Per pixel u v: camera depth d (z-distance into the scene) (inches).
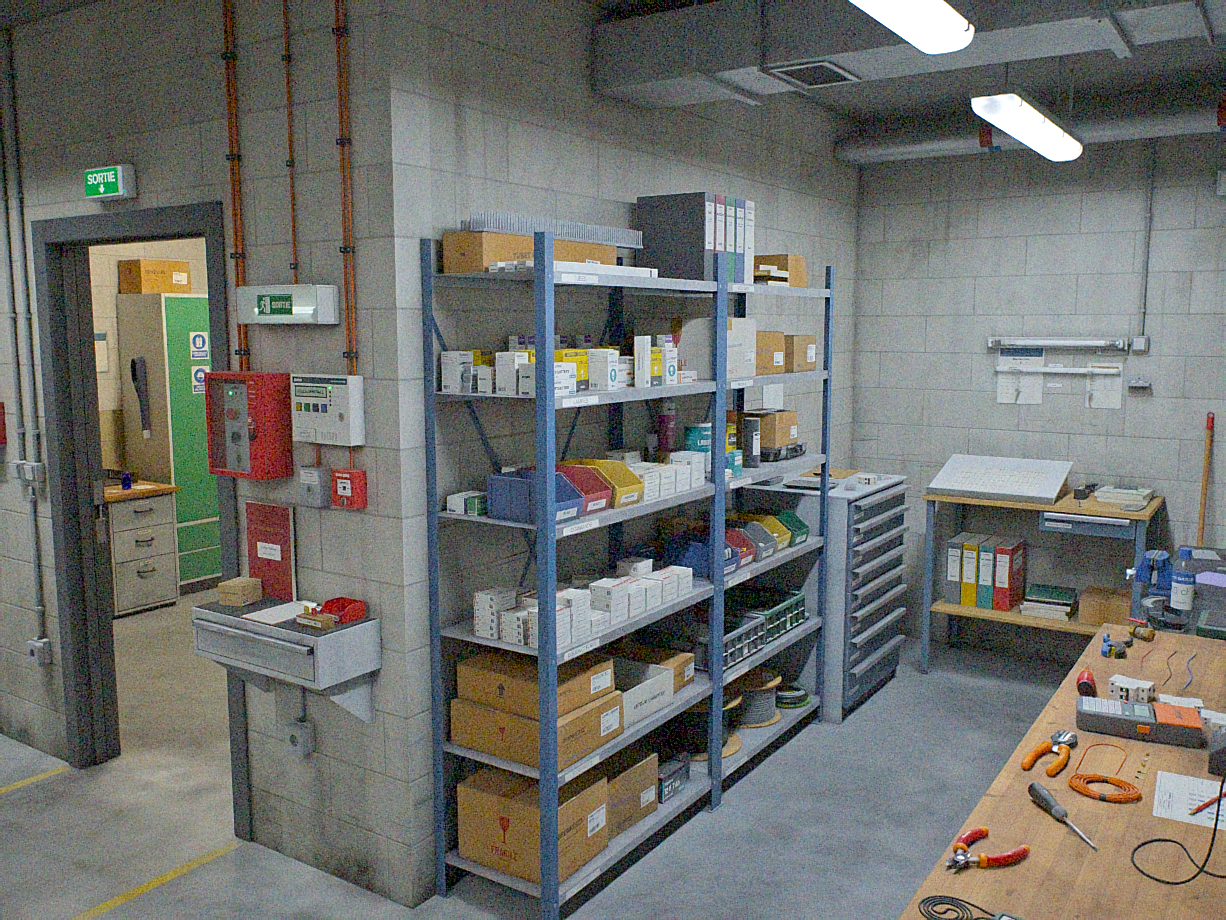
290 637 116.66
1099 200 200.97
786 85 138.95
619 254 150.97
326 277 120.74
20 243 155.61
